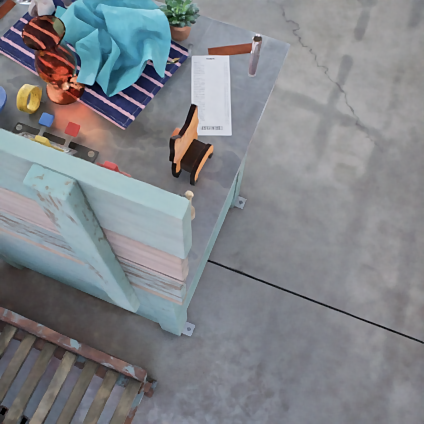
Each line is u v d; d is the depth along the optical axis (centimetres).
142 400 163.6
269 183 190.1
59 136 103.9
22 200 69.6
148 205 50.9
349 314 174.4
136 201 51.1
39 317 172.3
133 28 102.2
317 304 175.0
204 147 96.8
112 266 78.0
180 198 51.2
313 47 211.6
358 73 207.5
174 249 61.6
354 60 209.7
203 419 161.8
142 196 51.2
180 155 94.7
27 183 51.5
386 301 175.5
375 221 185.5
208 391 164.9
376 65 209.0
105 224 63.6
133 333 171.0
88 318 172.5
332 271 179.0
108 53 105.4
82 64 106.6
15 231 94.3
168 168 101.7
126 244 68.8
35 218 76.8
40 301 174.2
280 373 167.0
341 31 214.8
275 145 195.5
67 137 101.2
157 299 118.3
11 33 112.3
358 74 207.3
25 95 99.9
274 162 193.1
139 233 61.2
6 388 123.5
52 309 173.3
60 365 127.6
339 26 215.7
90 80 105.5
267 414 162.5
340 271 179.0
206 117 105.6
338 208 187.1
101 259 71.6
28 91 100.2
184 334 171.1
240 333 171.4
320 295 176.0
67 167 52.2
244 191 188.9
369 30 215.2
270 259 180.3
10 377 124.9
